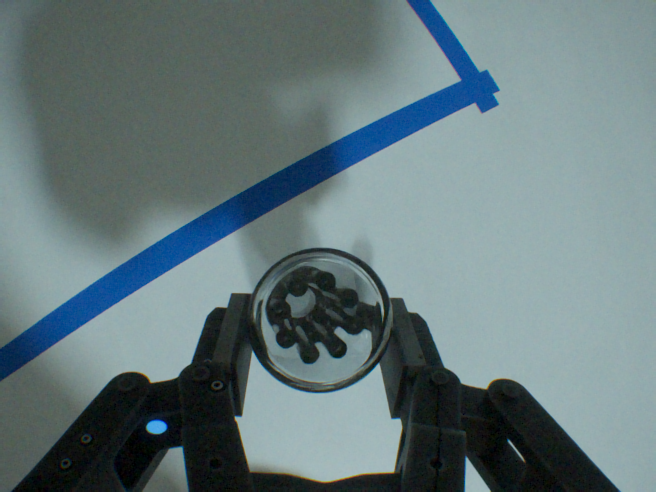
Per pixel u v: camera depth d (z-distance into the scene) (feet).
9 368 0.620
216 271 0.697
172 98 0.688
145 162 0.679
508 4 0.813
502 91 0.798
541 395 0.800
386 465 0.740
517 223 0.794
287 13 0.725
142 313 0.673
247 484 0.216
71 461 0.220
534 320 0.798
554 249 0.810
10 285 0.627
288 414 0.711
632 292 0.854
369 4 0.754
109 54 0.666
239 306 0.416
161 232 0.682
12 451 0.615
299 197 0.723
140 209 0.676
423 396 0.313
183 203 0.689
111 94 0.667
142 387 0.296
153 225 0.680
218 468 0.223
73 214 0.654
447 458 0.240
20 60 0.631
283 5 0.724
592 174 0.836
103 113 0.665
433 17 0.775
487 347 0.778
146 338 0.673
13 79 0.629
